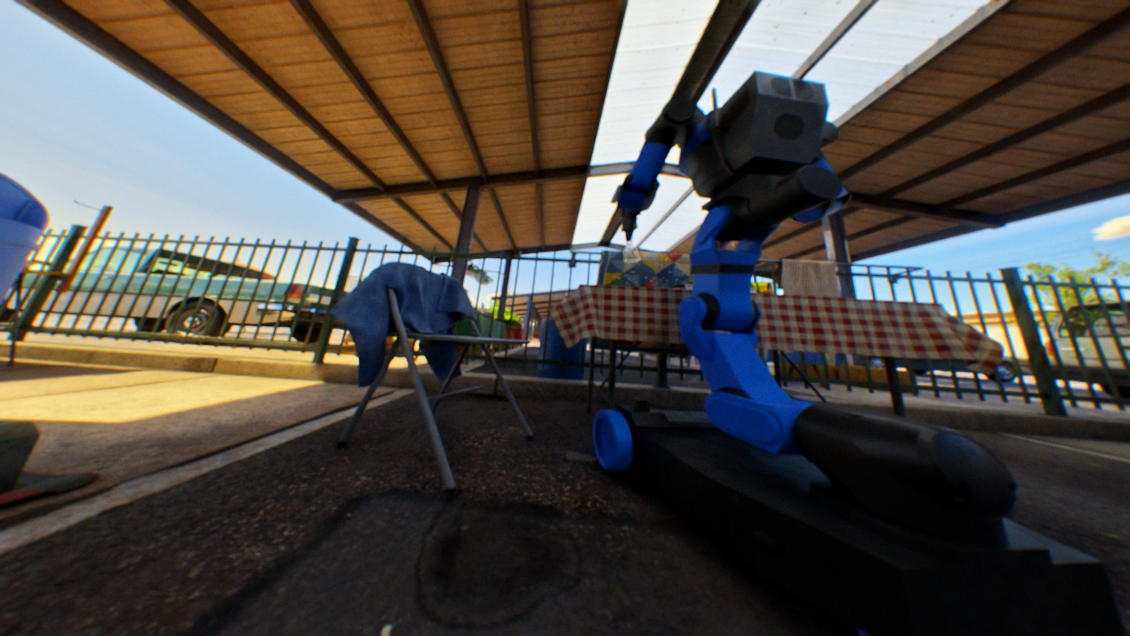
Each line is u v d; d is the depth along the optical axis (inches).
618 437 29.37
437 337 31.46
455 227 338.03
